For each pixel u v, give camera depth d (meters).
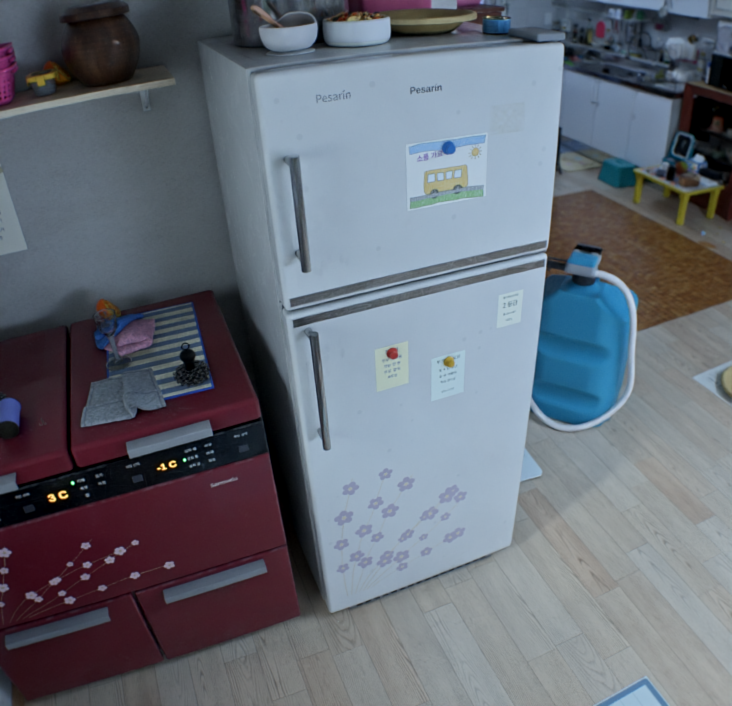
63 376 1.672
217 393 1.567
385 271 1.461
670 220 4.661
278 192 1.271
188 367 1.586
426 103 1.283
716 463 2.563
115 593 1.706
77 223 1.867
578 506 2.443
